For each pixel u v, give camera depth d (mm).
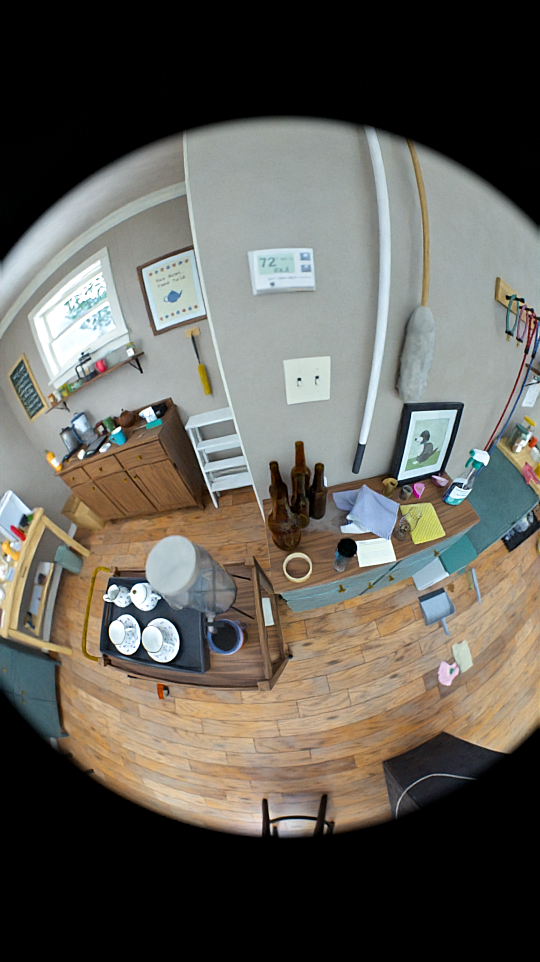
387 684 686
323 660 870
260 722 602
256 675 389
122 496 1364
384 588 1126
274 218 178
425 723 401
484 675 459
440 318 340
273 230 200
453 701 437
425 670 677
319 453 638
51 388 853
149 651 365
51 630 713
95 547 1464
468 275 221
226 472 1942
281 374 437
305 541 618
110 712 413
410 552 539
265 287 274
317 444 609
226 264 241
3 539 532
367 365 443
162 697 605
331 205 154
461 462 845
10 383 531
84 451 1057
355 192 119
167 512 1740
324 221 186
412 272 259
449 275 241
